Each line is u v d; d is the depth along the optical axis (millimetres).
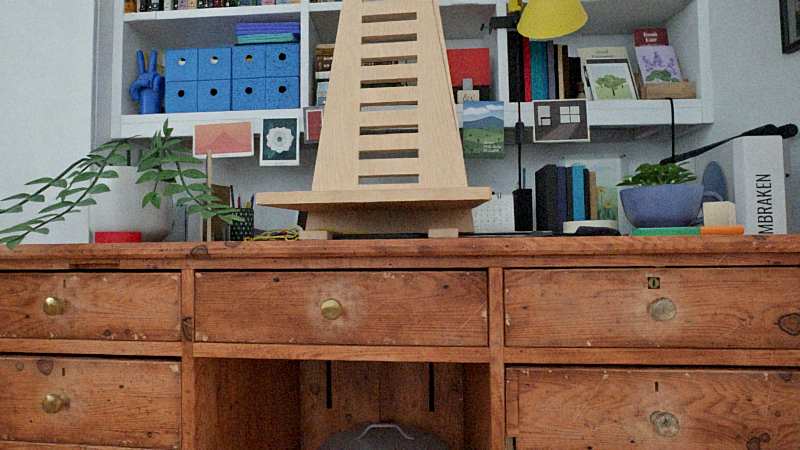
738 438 605
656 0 1250
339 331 674
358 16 1082
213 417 757
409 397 1210
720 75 1190
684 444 613
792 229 848
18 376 734
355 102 1034
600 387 629
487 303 664
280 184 1512
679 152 1377
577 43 1466
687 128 1288
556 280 641
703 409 612
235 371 847
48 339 731
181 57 1320
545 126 1241
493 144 1247
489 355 648
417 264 664
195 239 1522
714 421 610
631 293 629
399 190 668
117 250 698
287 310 685
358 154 1007
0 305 742
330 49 1337
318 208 856
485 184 1472
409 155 1490
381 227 966
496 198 1214
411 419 1207
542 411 637
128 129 1316
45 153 1234
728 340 611
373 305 670
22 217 1227
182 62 1323
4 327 740
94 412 716
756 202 833
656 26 1402
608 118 1236
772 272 608
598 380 629
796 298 603
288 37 1311
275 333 685
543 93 1266
